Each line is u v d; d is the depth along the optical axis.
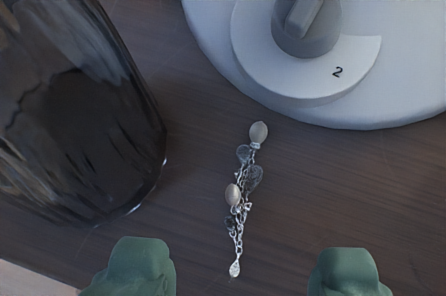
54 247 0.260
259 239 0.255
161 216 0.261
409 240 0.251
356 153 0.264
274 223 0.257
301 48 0.241
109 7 0.294
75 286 0.259
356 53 0.249
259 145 0.263
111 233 0.260
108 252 0.258
